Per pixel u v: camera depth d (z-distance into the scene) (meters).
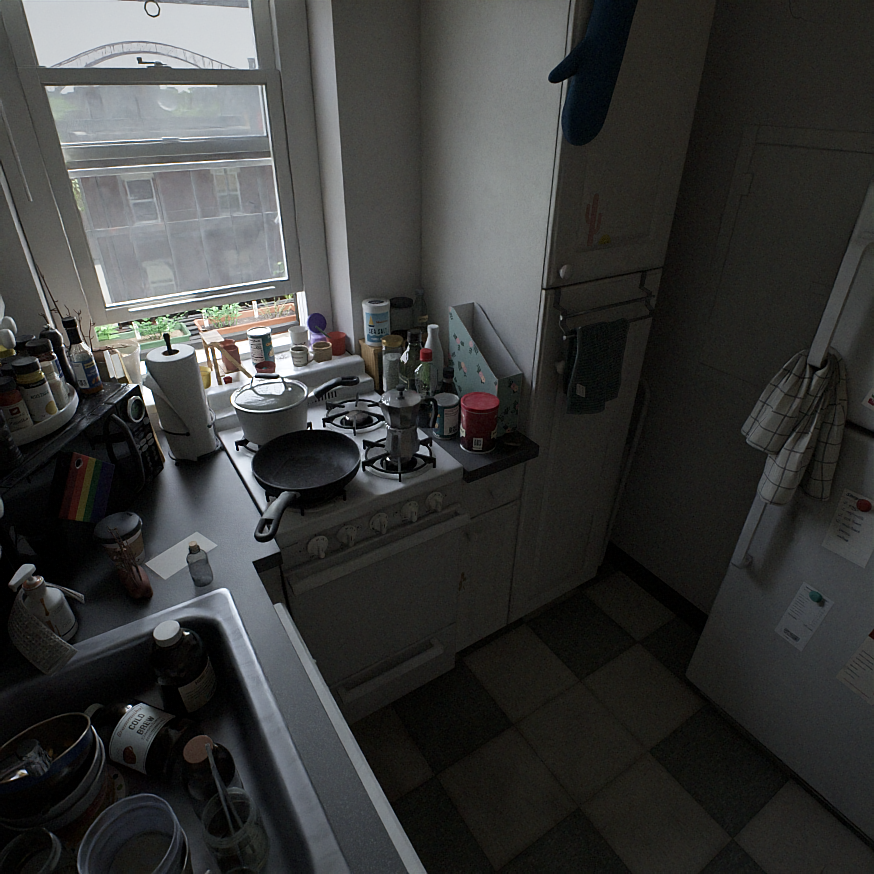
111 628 1.005
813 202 1.394
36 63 1.271
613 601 2.259
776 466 1.272
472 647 2.062
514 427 1.625
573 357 1.473
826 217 1.379
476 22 1.316
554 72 1.096
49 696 0.935
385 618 1.557
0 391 0.999
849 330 1.144
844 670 1.349
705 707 1.855
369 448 1.491
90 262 1.487
